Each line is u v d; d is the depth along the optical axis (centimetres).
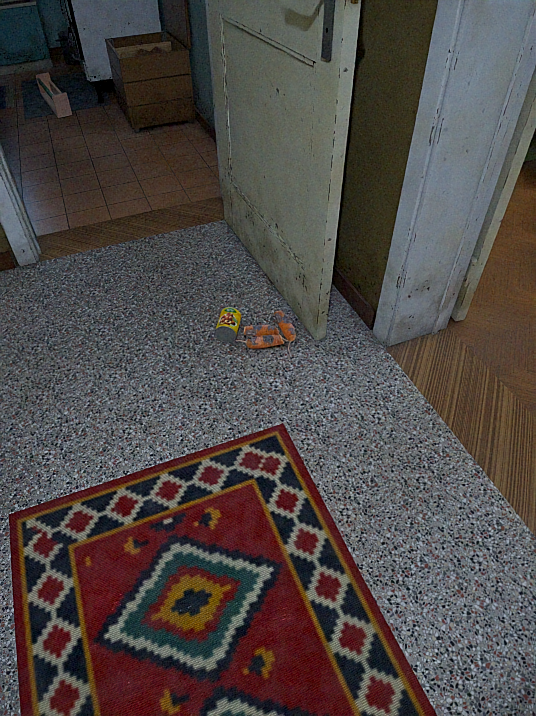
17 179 258.5
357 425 143.7
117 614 107.2
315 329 163.9
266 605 108.6
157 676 98.6
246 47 145.6
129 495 127.9
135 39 307.9
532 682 96.9
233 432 142.4
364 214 155.4
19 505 126.4
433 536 119.8
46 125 313.2
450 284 153.3
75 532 120.8
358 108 140.7
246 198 188.0
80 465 134.9
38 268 200.4
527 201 236.8
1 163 173.8
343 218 169.4
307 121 126.1
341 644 102.7
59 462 135.6
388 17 116.2
